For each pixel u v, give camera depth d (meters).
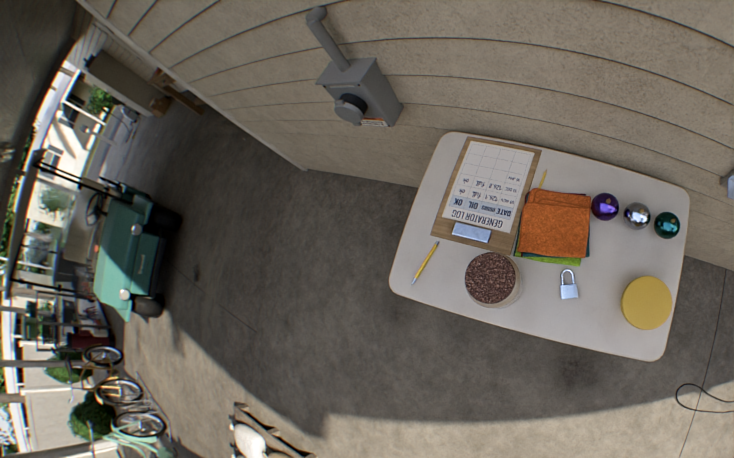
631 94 0.552
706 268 1.526
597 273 0.760
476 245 0.760
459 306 0.740
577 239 0.746
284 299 1.440
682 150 0.684
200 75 0.478
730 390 1.425
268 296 1.437
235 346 1.369
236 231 1.497
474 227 0.756
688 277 1.516
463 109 0.754
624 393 1.421
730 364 1.448
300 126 0.945
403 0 0.376
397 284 0.744
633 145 0.745
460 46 0.506
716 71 0.408
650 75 0.485
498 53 0.517
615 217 0.783
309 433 1.316
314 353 1.400
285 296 1.443
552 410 1.402
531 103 0.672
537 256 0.747
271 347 1.388
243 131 1.639
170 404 1.205
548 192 0.776
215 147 1.620
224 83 0.567
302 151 1.240
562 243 0.744
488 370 1.426
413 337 1.439
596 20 0.388
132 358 1.206
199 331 1.359
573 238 0.746
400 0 0.375
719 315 1.489
